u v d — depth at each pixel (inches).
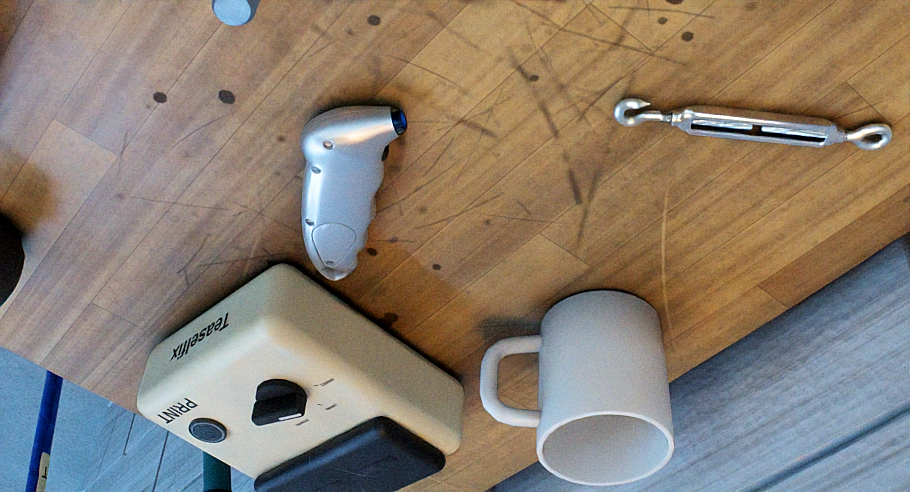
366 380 25.55
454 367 28.52
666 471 27.92
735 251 24.87
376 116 21.64
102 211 24.96
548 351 25.56
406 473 26.92
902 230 24.09
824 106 21.65
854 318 25.15
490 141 22.86
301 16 20.77
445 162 23.35
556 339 25.48
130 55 21.60
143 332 28.21
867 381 23.84
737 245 24.72
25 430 97.77
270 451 27.56
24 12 20.86
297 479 27.45
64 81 22.15
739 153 22.71
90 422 95.76
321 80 21.89
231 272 26.27
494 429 30.53
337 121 21.63
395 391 26.10
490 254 25.34
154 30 21.12
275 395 25.32
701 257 25.07
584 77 21.51
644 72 21.34
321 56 21.45
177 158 23.62
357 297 26.68
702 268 25.33
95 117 22.85
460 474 32.37
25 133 23.26
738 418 26.74
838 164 22.76
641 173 23.28
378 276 26.09
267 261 25.88
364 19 20.76
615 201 23.92
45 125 23.07
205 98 22.35
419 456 26.40
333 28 20.95
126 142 23.34
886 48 20.49
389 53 21.33
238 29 21.05
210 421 26.59
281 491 27.96
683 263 25.24
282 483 27.69
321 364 24.85
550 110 22.17
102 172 24.03
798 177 23.11
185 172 23.92
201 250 25.75
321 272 25.02
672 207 23.96
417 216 24.56
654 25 20.51
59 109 22.72
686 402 28.67
